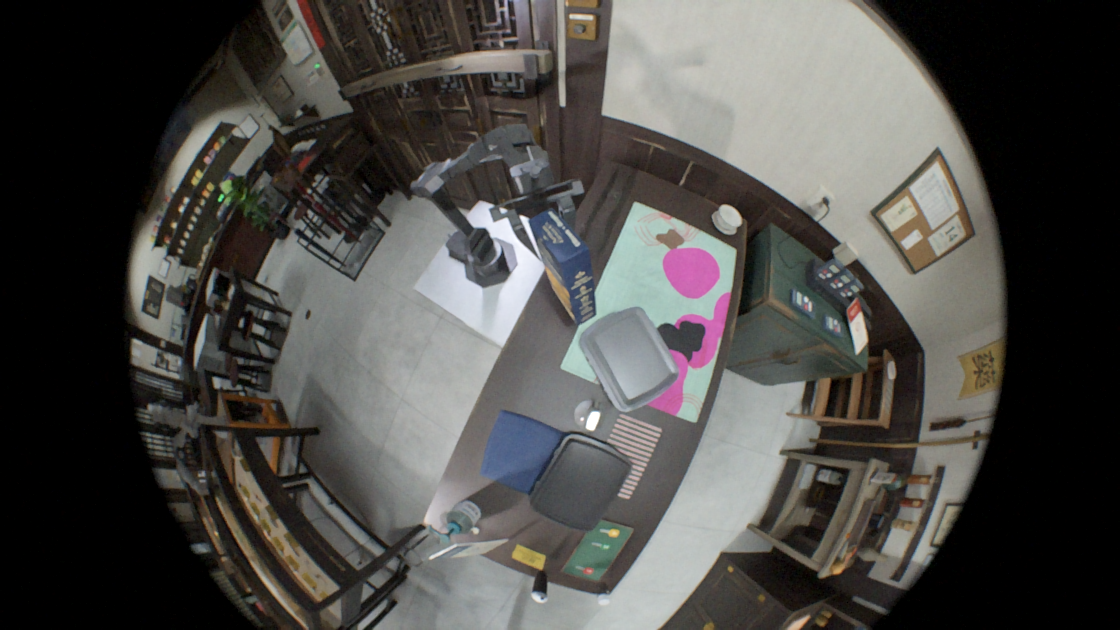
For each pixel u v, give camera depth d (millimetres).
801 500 842
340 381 1348
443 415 1311
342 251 1677
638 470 550
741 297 795
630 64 474
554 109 722
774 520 1007
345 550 894
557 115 744
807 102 286
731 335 651
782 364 894
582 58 501
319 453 1162
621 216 768
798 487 867
